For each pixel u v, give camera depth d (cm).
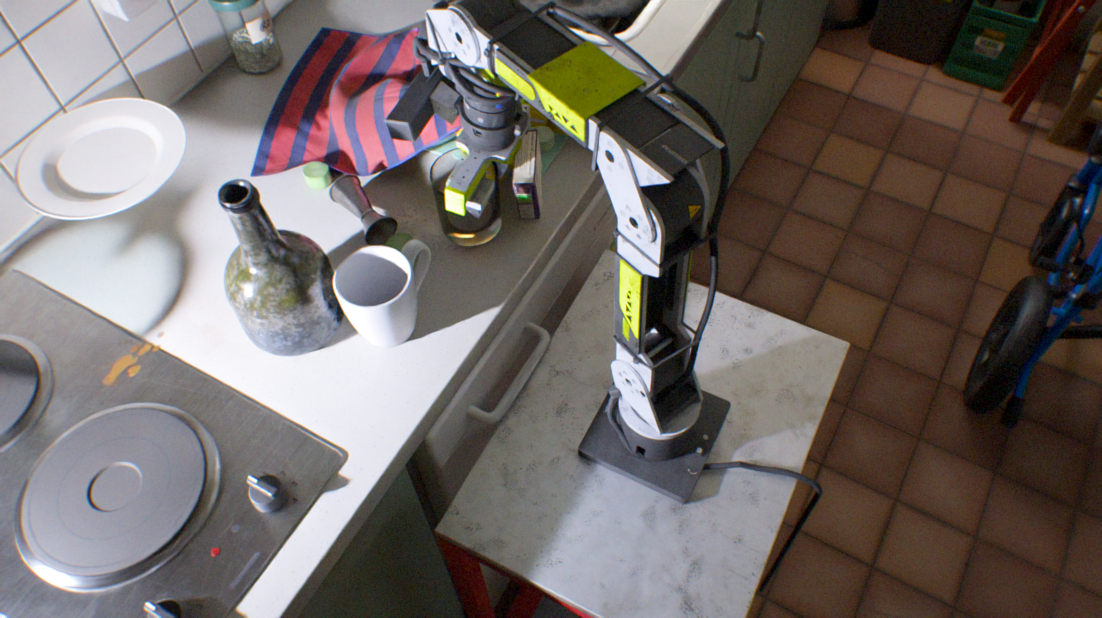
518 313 108.7
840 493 182.0
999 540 175.7
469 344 99.1
